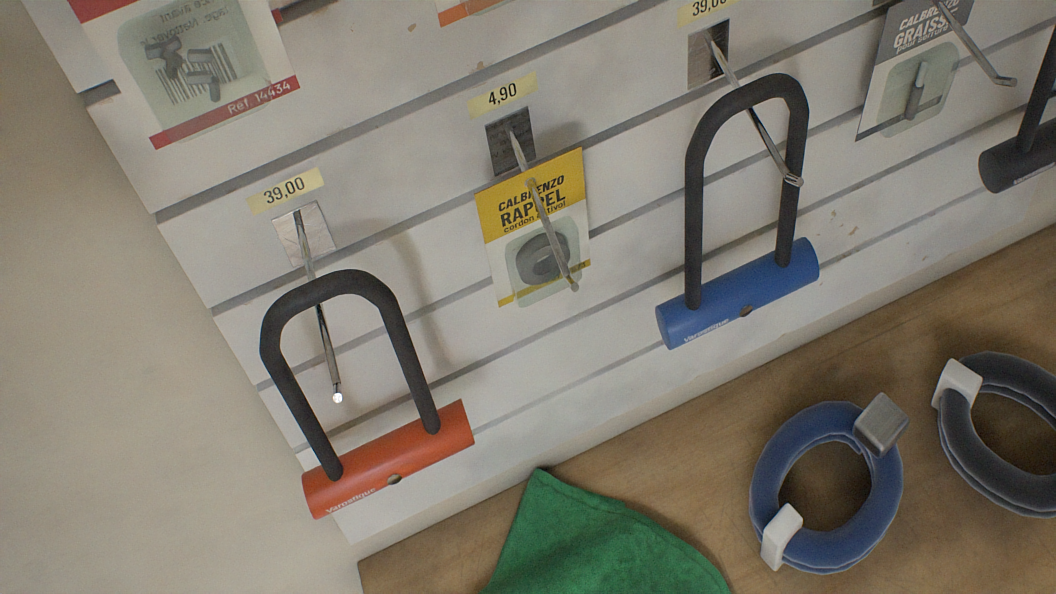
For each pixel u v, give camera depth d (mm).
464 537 1164
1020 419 1147
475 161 769
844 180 981
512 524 1150
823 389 1196
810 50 831
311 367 862
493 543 1156
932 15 779
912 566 1084
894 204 1047
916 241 1119
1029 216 1229
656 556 1101
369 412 950
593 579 1081
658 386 1117
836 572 1071
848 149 948
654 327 1030
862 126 856
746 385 1211
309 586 1164
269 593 1140
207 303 761
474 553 1153
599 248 904
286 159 706
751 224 971
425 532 1173
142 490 921
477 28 683
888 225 1072
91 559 964
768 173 925
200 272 737
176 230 702
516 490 1183
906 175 1018
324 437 803
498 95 728
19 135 629
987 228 1163
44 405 799
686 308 881
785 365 1217
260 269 759
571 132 788
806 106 749
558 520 1151
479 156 767
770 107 861
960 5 784
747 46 798
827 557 1048
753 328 1111
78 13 471
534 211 757
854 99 899
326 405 906
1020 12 906
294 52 640
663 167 861
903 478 1132
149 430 868
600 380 1060
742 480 1154
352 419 936
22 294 715
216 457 930
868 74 882
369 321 849
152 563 1008
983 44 918
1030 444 1132
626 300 977
